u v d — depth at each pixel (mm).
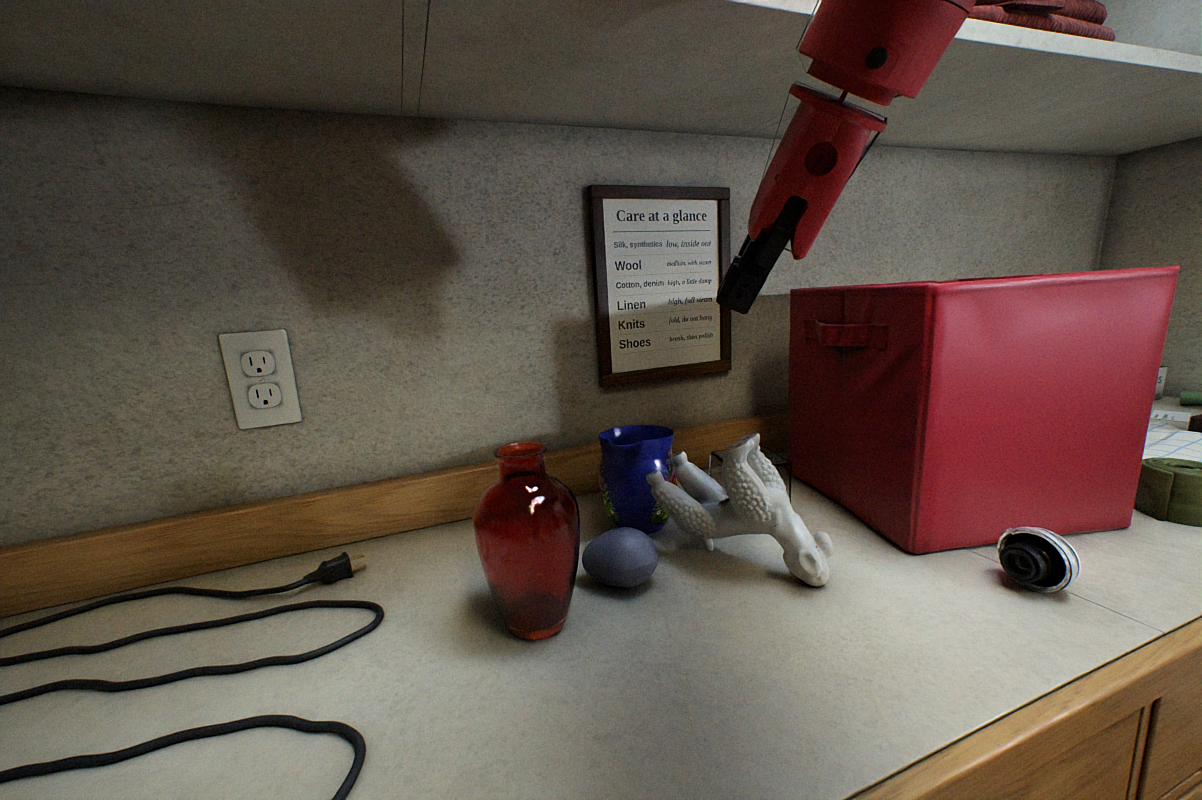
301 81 500
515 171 668
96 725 380
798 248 382
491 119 638
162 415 574
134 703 398
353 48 444
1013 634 409
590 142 698
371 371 647
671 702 363
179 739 356
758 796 292
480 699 377
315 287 607
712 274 798
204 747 352
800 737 328
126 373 555
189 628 482
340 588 542
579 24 428
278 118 565
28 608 538
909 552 534
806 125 343
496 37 441
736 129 742
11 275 510
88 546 546
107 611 529
